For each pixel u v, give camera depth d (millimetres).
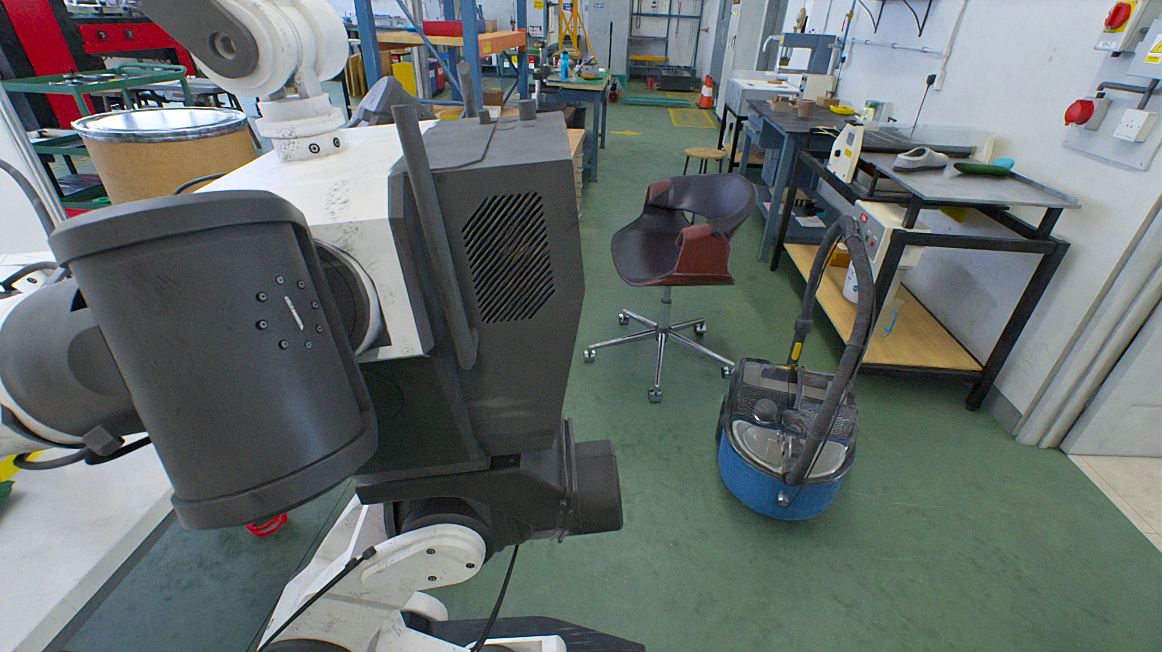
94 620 1325
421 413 439
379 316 364
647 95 10231
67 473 710
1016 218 2031
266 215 245
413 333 371
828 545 1606
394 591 606
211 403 231
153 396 230
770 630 1375
